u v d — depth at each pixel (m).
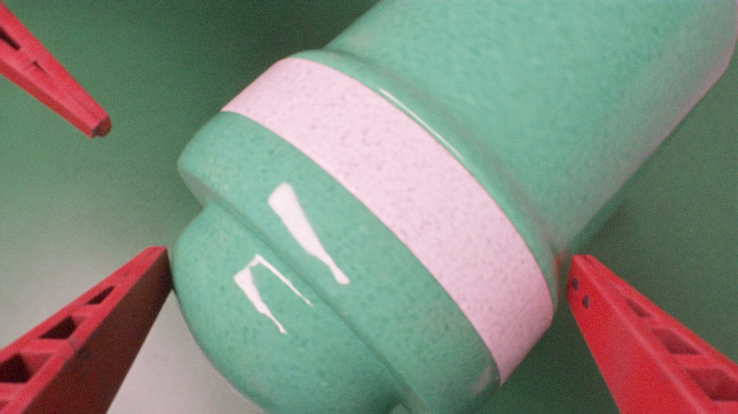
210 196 0.115
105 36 0.566
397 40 0.115
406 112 0.101
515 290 0.104
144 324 0.111
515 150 0.106
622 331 0.096
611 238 0.534
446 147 0.100
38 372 0.080
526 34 0.112
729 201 0.561
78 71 0.548
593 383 0.482
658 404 0.084
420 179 0.097
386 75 0.106
